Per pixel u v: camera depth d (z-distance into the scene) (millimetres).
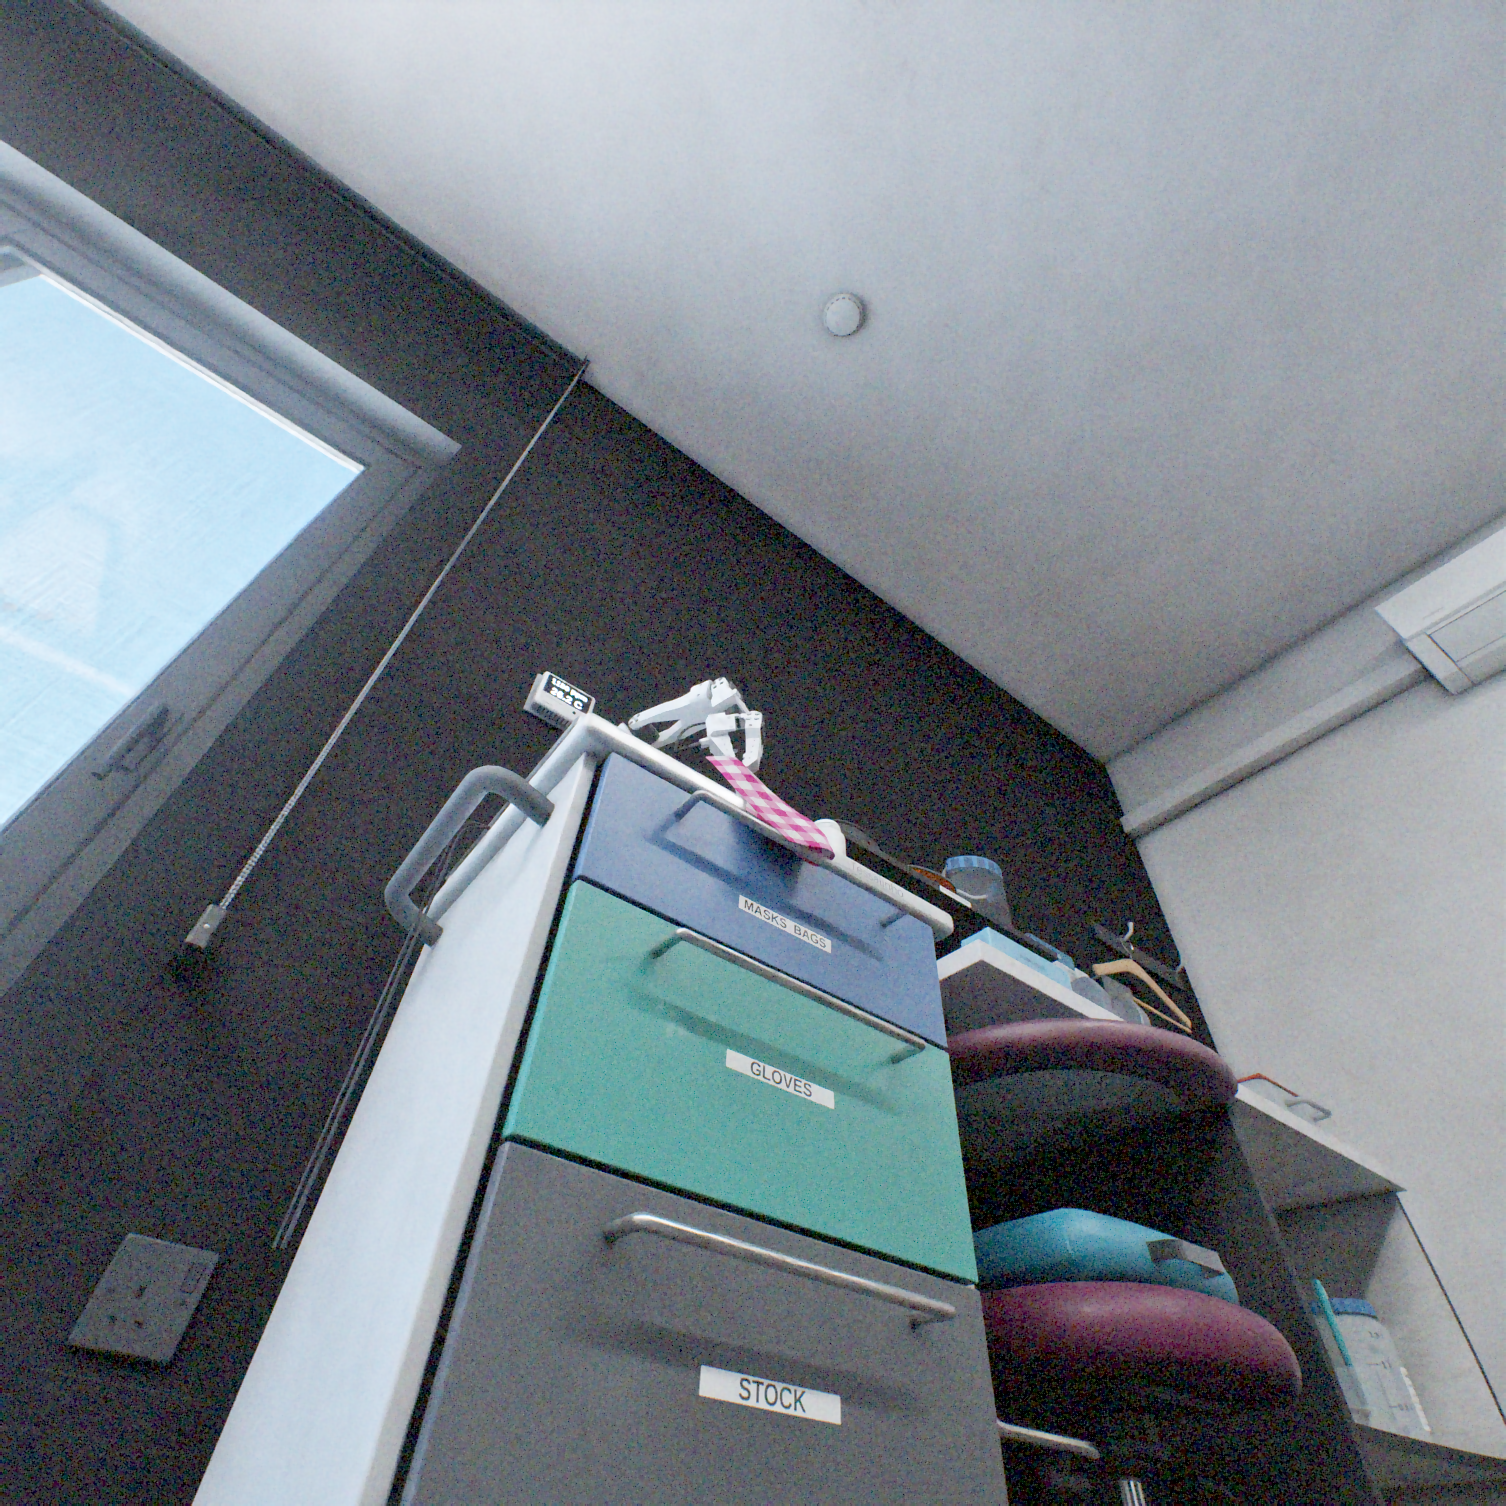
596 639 1644
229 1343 700
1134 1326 714
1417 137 1810
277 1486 442
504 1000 545
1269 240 1968
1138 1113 1203
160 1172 740
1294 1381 743
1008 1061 903
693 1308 470
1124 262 2026
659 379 2325
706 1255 495
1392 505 2399
